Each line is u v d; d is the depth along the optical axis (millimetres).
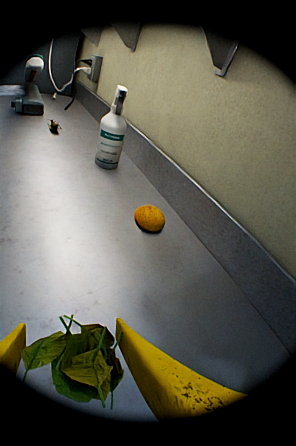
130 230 386
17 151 470
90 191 440
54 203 374
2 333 189
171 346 244
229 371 235
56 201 380
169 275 333
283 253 296
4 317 203
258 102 286
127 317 257
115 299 271
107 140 476
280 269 291
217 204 382
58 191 405
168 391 54
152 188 541
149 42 476
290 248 285
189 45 370
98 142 496
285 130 261
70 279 271
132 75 577
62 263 286
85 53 906
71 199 399
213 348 257
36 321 215
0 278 235
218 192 390
